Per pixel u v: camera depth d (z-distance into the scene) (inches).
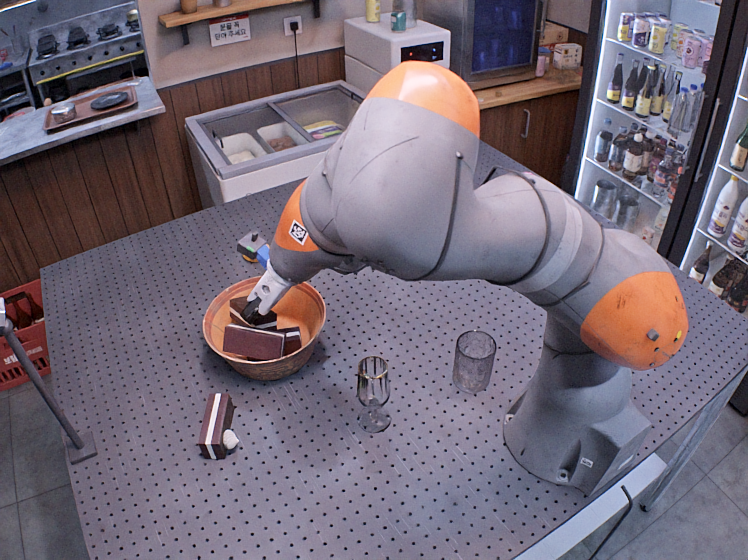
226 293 47.45
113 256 58.92
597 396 32.50
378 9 90.56
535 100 103.28
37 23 163.30
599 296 25.12
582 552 64.06
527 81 105.65
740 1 55.66
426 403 42.49
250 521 35.12
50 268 57.77
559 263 23.85
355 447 39.63
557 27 112.70
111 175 92.80
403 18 84.45
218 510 35.74
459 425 40.74
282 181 79.72
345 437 40.34
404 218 19.37
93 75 185.60
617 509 59.30
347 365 45.83
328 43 98.73
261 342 42.50
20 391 87.66
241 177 76.04
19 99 154.94
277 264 37.85
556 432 34.79
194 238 60.83
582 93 88.28
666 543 63.18
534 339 47.19
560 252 23.56
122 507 35.65
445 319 49.58
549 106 106.09
